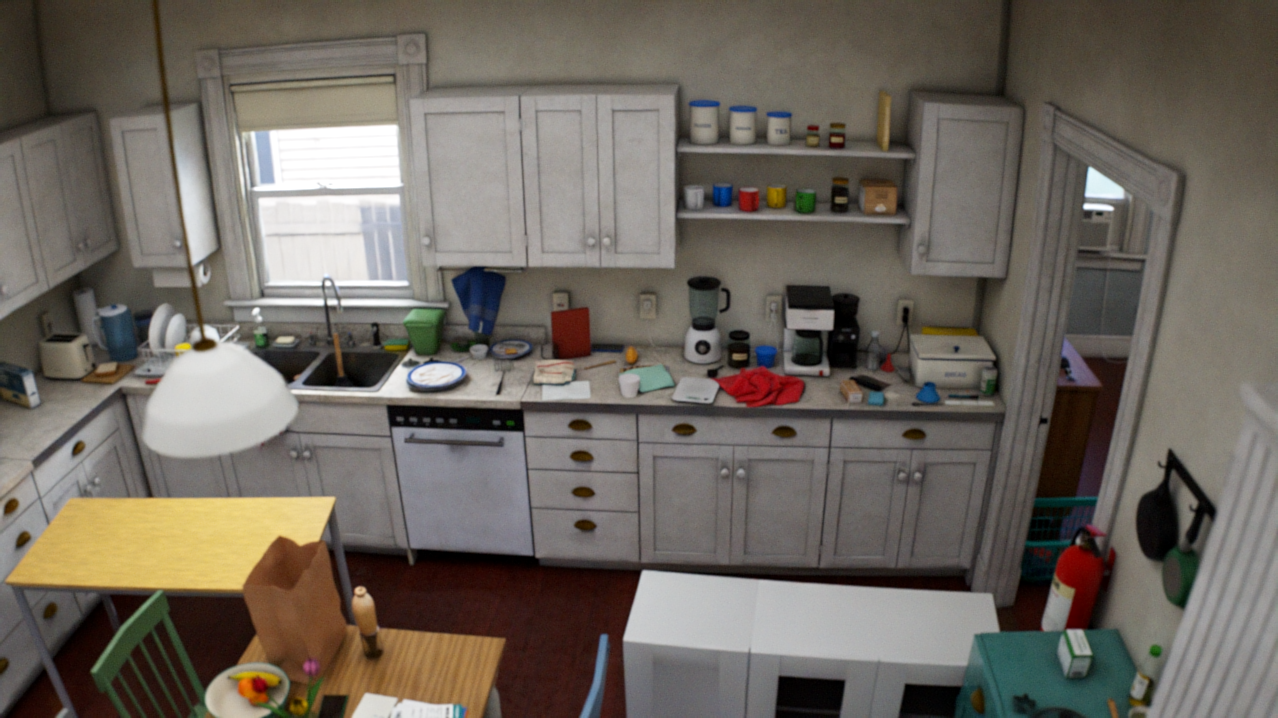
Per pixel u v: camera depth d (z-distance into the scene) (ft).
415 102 12.310
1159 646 7.230
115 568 10.161
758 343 14.544
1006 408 12.424
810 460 13.110
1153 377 7.952
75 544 10.554
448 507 13.824
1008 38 12.393
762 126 13.191
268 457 13.747
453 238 13.097
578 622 13.201
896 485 13.157
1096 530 8.381
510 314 14.625
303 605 8.243
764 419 12.869
